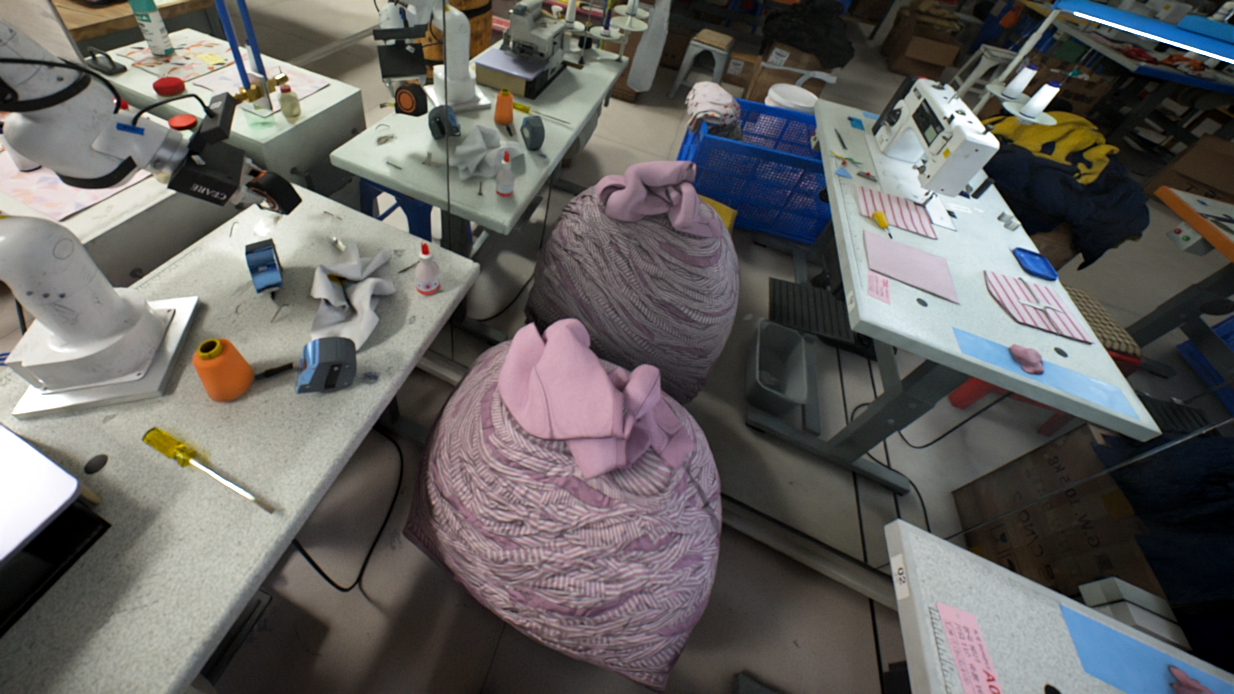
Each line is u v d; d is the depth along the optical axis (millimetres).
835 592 1198
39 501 513
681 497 648
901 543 666
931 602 613
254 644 996
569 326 705
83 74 593
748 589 1180
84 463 614
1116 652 596
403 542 1165
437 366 1463
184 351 748
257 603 953
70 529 562
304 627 1026
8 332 1450
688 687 1029
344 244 968
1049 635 601
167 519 580
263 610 948
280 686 954
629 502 627
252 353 760
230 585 540
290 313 826
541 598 671
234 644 904
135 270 1020
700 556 670
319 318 788
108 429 648
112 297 663
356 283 852
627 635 659
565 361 659
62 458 615
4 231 546
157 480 610
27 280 560
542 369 667
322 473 640
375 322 787
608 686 1014
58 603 511
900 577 646
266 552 567
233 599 532
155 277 848
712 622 1120
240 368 686
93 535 561
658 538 627
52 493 520
